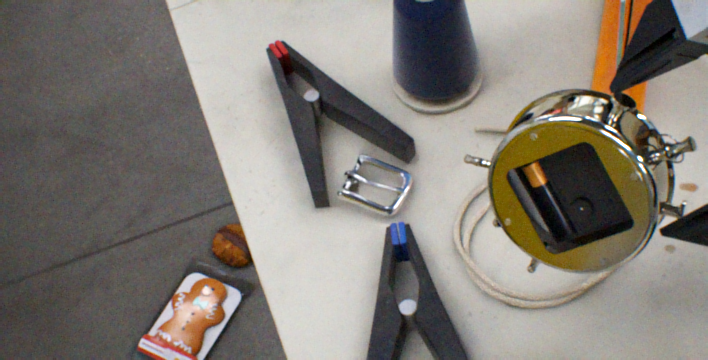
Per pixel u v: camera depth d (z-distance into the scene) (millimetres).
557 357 700
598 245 619
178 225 1747
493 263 748
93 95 1940
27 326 1673
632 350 696
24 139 1902
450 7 766
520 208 631
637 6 838
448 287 742
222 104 866
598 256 622
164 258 1713
